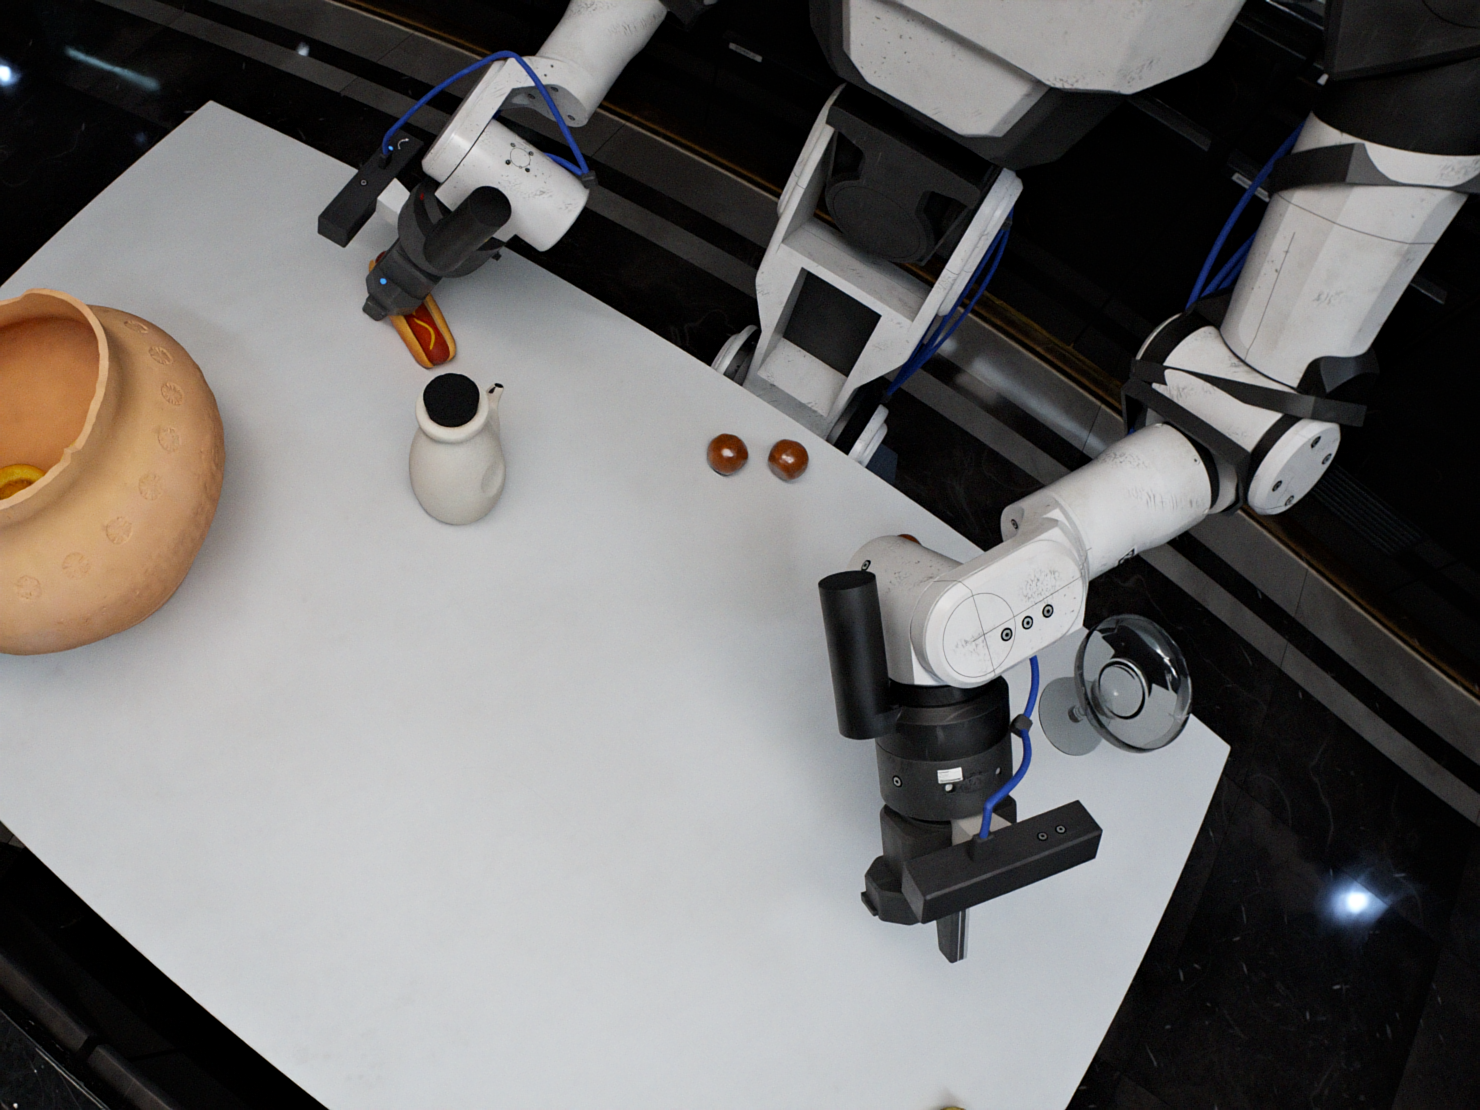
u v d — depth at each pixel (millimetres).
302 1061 744
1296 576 1714
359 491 886
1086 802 813
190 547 719
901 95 548
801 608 861
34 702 824
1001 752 556
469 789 810
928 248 721
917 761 562
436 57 2052
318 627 848
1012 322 1863
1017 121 514
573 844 798
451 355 907
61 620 669
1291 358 463
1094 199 1458
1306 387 466
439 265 745
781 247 807
